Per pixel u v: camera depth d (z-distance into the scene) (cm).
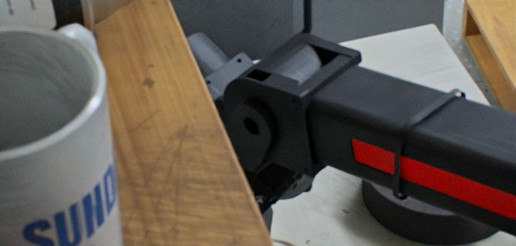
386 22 253.5
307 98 78.3
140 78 65.0
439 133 73.3
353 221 125.3
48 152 47.3
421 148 73.4
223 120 86.0
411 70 143.0
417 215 120.6
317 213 126.3
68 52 52.1
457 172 72.4
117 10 66.7
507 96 278.9
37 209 48.6
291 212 126.6
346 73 80.1
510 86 268.5
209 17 146.5
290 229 124.8
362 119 76.0
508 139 71.8
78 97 53.3
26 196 48.0
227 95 82.8
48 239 49.7
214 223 56.9
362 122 76.0
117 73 65.3
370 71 79.9
